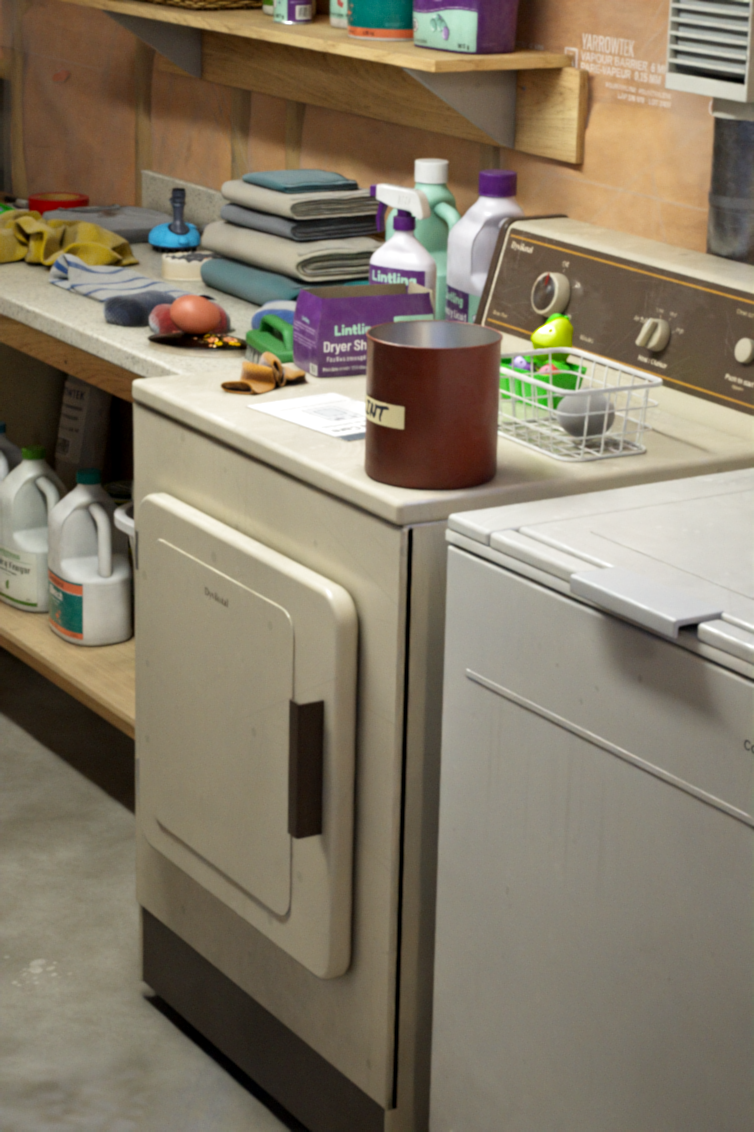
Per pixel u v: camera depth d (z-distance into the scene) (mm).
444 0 3794
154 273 4478
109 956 3794
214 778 3262
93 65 5266
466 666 2809
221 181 4830
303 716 2977
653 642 2514
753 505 2845
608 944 2650
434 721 2945
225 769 3231
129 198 5191
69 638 4451
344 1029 3124
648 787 2554
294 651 3034
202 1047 3527
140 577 3380
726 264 3340
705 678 2452
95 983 3707
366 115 4317
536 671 2694
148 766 3437
